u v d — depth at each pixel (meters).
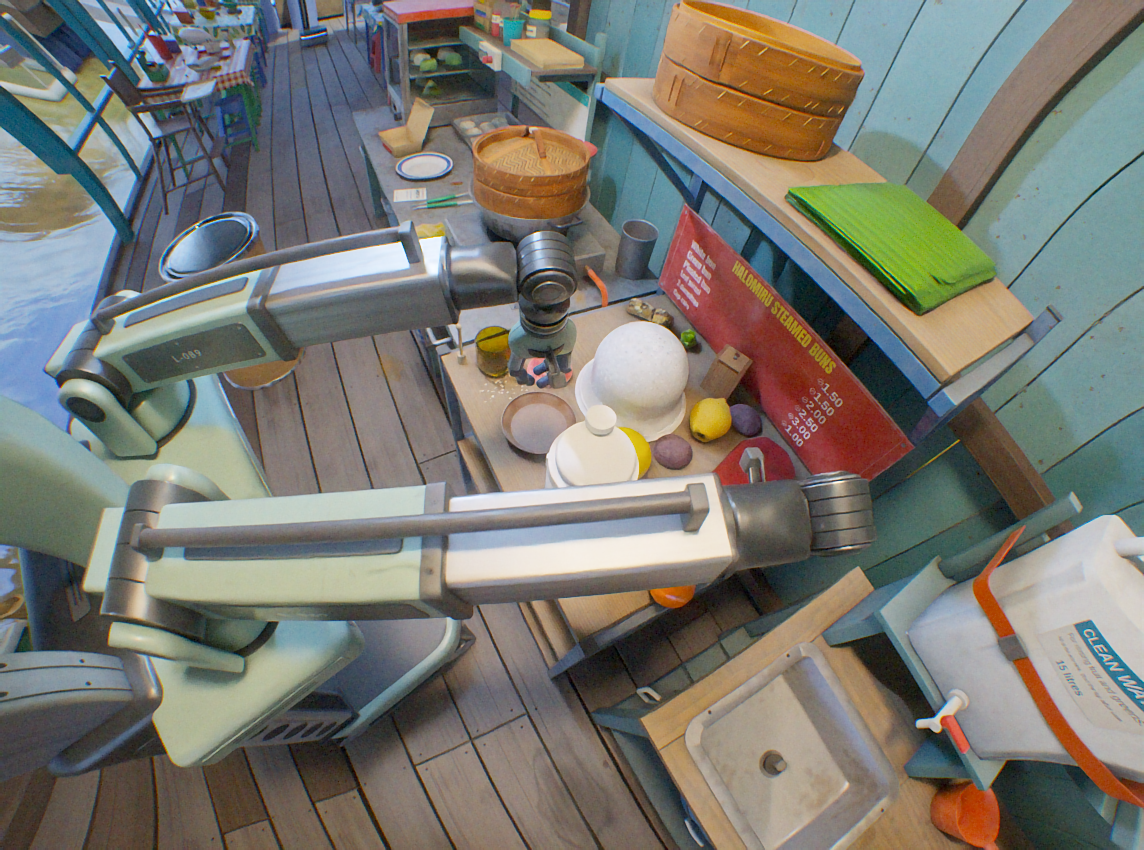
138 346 0.388
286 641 0.434
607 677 1.459
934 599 0.712
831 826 0.705
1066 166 0.445
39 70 4.519
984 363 0.412
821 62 0.422
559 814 1.217
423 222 1.298
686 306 1.101
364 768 1.193
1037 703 0.451
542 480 0.849
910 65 0.568
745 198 0.499
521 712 1.362
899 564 1.003
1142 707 0.349
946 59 0.512
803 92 0.457
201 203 2.499
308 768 1.152
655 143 1.228
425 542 0.302
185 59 2.373
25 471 0.272
